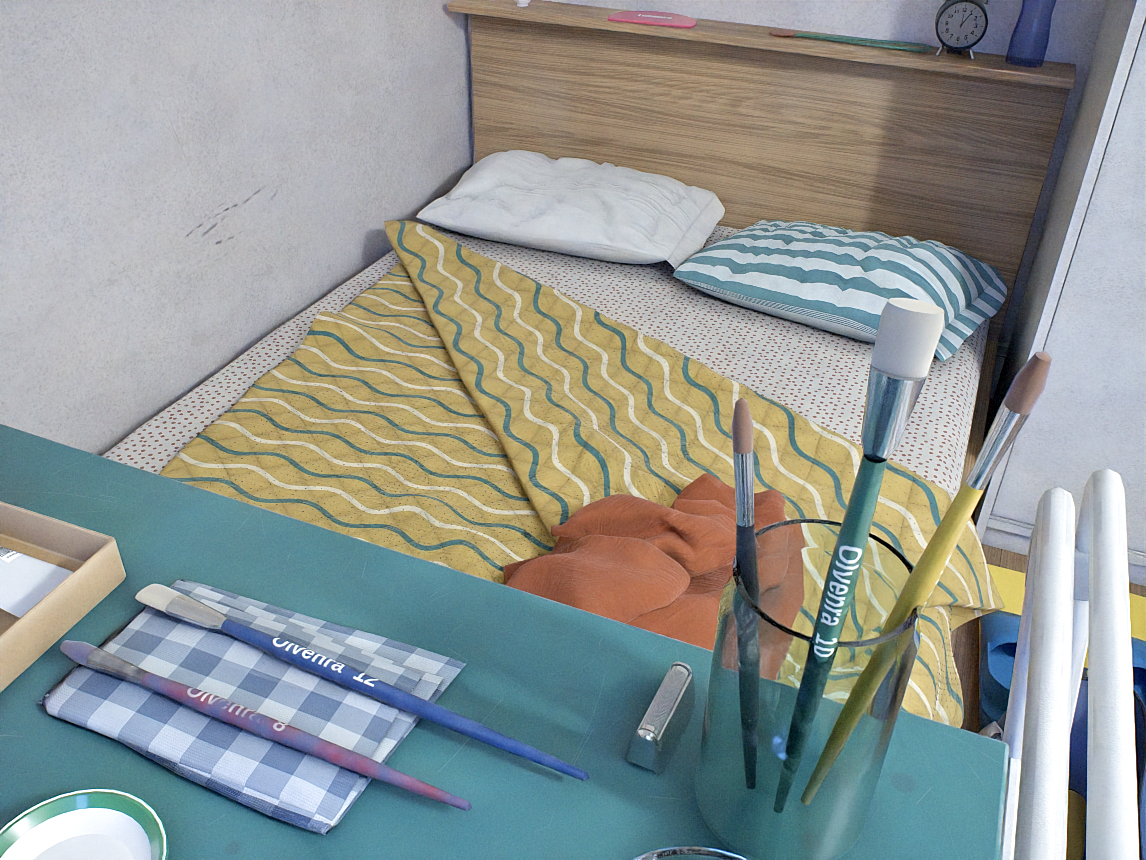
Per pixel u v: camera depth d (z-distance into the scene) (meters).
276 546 0.619
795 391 1.801
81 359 1.645
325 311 1.893
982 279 2.027
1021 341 2.030
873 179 2.292
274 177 1.987
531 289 2.005
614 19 2.232
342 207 2.226
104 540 0.578
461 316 1.932
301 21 1.948
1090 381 1.762
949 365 1.892
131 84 1.604
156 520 0.637
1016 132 2.123
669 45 2.319
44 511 0.641
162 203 1.729
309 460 1.575
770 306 1.993
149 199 1.699
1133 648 1.681
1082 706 1.483
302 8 1.941
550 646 0.556
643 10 2.347
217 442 1.602
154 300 1.766
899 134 2.219
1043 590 0.433
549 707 0.521
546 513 1.447
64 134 1.510
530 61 2.472
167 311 1.802
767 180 2.391
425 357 1.842
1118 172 1.575
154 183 1.701
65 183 1.533
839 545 0.331
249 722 0.487
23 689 0.522
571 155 2.559
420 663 0.540
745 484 0.384
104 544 0.580
